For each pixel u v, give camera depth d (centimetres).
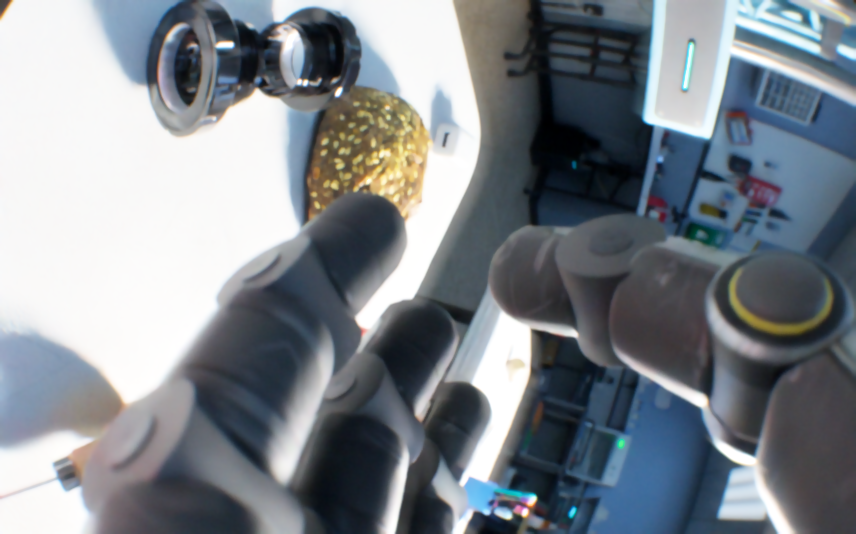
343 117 21.7
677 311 7.0
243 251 20.6
